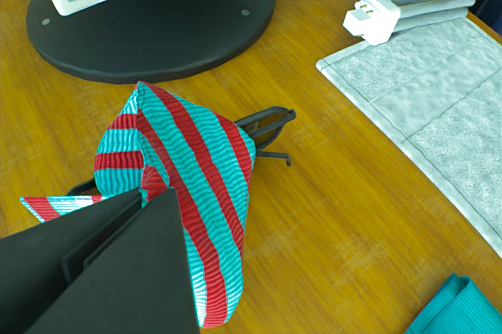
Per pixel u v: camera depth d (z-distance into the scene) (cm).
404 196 19.4
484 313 14.9
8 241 5.3
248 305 15.9
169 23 23.4
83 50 22.2
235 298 12.8
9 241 5.3
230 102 22.1
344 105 22.7
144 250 5.5
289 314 15.8
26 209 17.5
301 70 24.1
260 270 16.8
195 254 11.0
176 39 22.9
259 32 25.0
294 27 26.5
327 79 23.8
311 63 24.5
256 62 24.2
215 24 24.0
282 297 16.2
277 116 21.8
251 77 23.4
